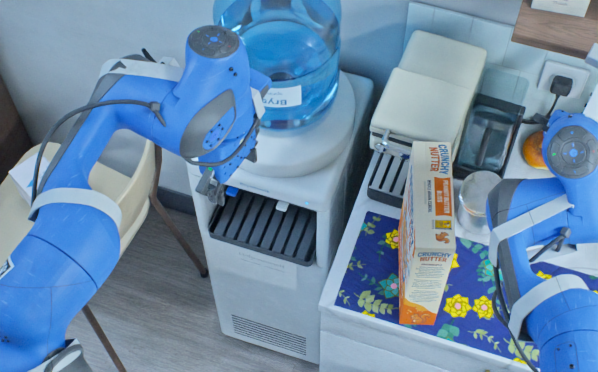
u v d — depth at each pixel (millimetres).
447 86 1669
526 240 1294
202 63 1220
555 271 1765
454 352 1709
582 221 1260
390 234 1808
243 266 2200
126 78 1242
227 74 1238
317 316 2303
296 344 2512
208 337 2661
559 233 1279
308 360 2585
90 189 1176
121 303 2718
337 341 1895
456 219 1826
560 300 1135
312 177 1843
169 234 2836
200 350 2640
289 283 2194
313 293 2196
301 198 1837
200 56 1219
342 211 2051
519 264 1217
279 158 1800
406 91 1663
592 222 1258
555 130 1242
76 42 2290
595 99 1362
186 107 1216
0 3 2257
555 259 1780
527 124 1944
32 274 1085
